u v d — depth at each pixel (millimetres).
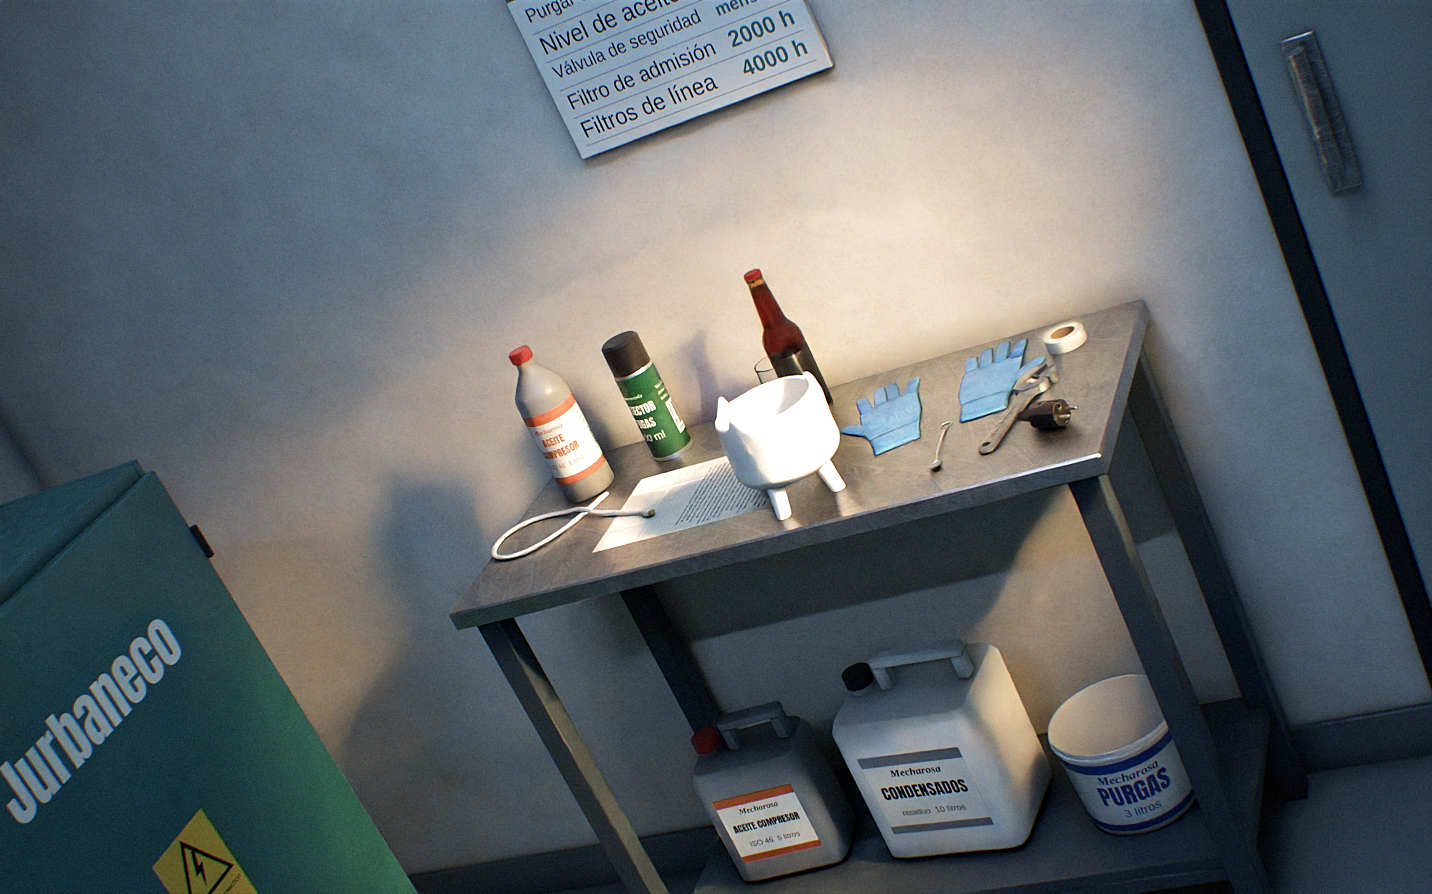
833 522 2431
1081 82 2511
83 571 2386
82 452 3438
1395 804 2793
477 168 2870
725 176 2747
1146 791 2657
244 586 3482
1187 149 2512
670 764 3374
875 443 2579
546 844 3581
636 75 2689
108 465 3434
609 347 2820
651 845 3477
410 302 3037
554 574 2682
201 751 2493
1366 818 2795
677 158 2756
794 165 2704
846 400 2776
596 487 2877
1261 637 2860
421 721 3517
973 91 2564
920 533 2957
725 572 3116
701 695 3191
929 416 2588
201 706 2513
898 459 2507
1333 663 2843
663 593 3179
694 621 3189
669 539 2610
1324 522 2728
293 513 3350
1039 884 2675
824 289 2791
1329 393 2624
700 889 3073
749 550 2496
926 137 2619
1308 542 2753
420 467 3205
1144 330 2586
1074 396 2437
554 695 2809
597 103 2731
